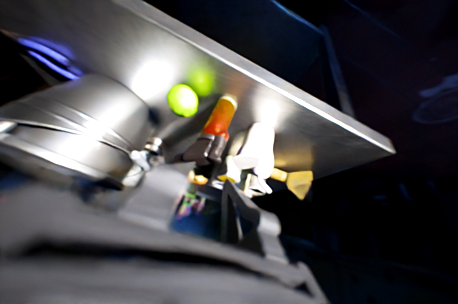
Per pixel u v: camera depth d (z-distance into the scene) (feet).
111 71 0.855
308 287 0.252
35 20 0.704
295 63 2.309
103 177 0.743
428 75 2.459
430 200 5.281
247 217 0.336
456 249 3.521
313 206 9.913
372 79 2.723
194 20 2.181
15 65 5.319
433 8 1.879
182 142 1.389
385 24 2.104
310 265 8.948
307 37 2.000
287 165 1.233
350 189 6.527
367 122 3.501
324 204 9.022
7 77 4.457
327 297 7.374
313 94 3.269
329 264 7.921
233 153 1.306
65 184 9.717
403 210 5.437
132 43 0.672
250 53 2.360
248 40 2.214
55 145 0.619
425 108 2.903
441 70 2.363
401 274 5.310
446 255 4.662
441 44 2.124
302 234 5.541
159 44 0.642
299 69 2.368
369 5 1.996
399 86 2.704
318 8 2.145
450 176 4.266
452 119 2.942
